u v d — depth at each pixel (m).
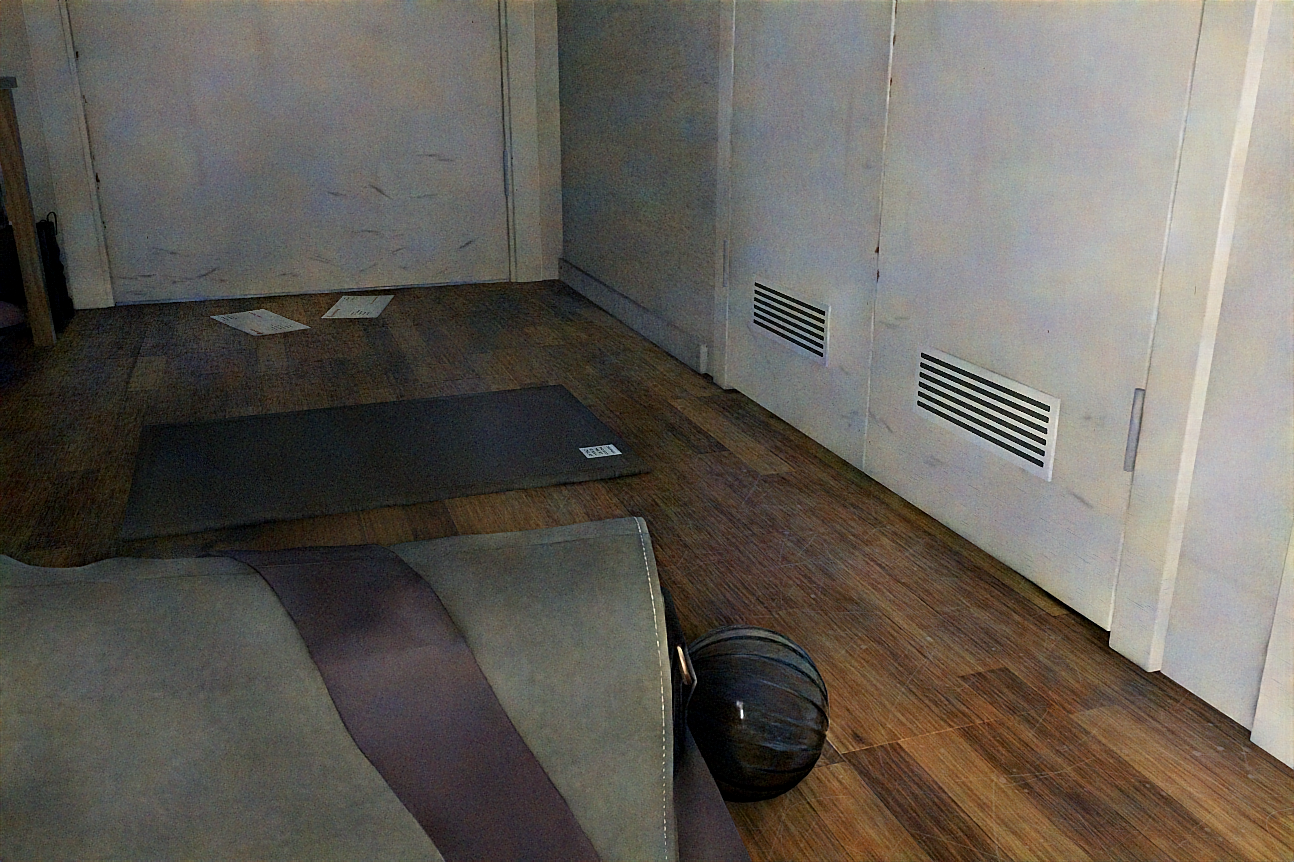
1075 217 0.956
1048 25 0.963
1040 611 1.035
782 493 1.318
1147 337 0.892
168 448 1.441
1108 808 0.763
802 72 1.389
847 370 1.360
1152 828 0.743
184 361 1.897
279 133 2.331
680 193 1.857
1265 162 0.786
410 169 2.441
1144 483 0.911
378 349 1.978
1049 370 1.008
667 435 1.523
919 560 1.141
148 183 2.276
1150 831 0.740
